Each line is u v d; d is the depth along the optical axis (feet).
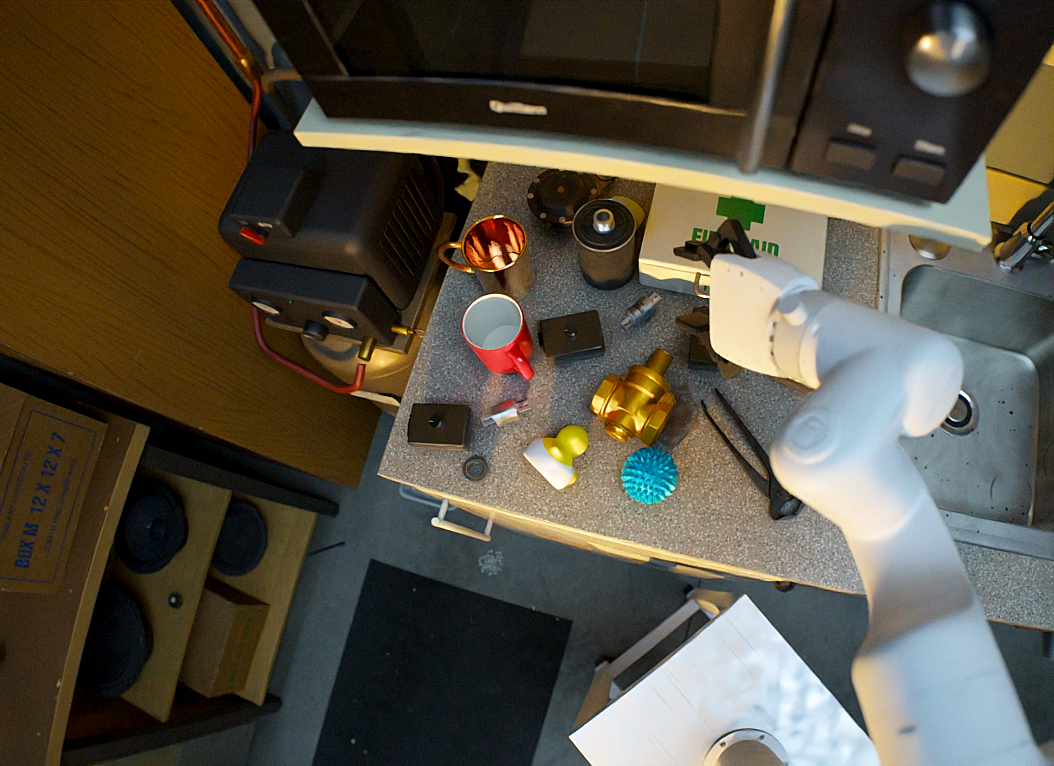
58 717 2.634
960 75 0.742
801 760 2.424
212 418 3.670
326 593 5.579
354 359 3.582
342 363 3.617
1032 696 4.215
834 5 0.808
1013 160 2.195
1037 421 2.765
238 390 3.873
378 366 3.598
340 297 2.890
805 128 1.066
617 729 2.611
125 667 3.595
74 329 2.525
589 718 2.733
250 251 2.987
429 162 3.238
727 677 2.605
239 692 4.952
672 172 1.309
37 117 2.029
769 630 2.638
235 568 4.991
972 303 2.684
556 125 1.283
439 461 2.663
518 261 2.571
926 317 2.935
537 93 1.197
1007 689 0.806
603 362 2.682
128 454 3.020
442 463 2.658
